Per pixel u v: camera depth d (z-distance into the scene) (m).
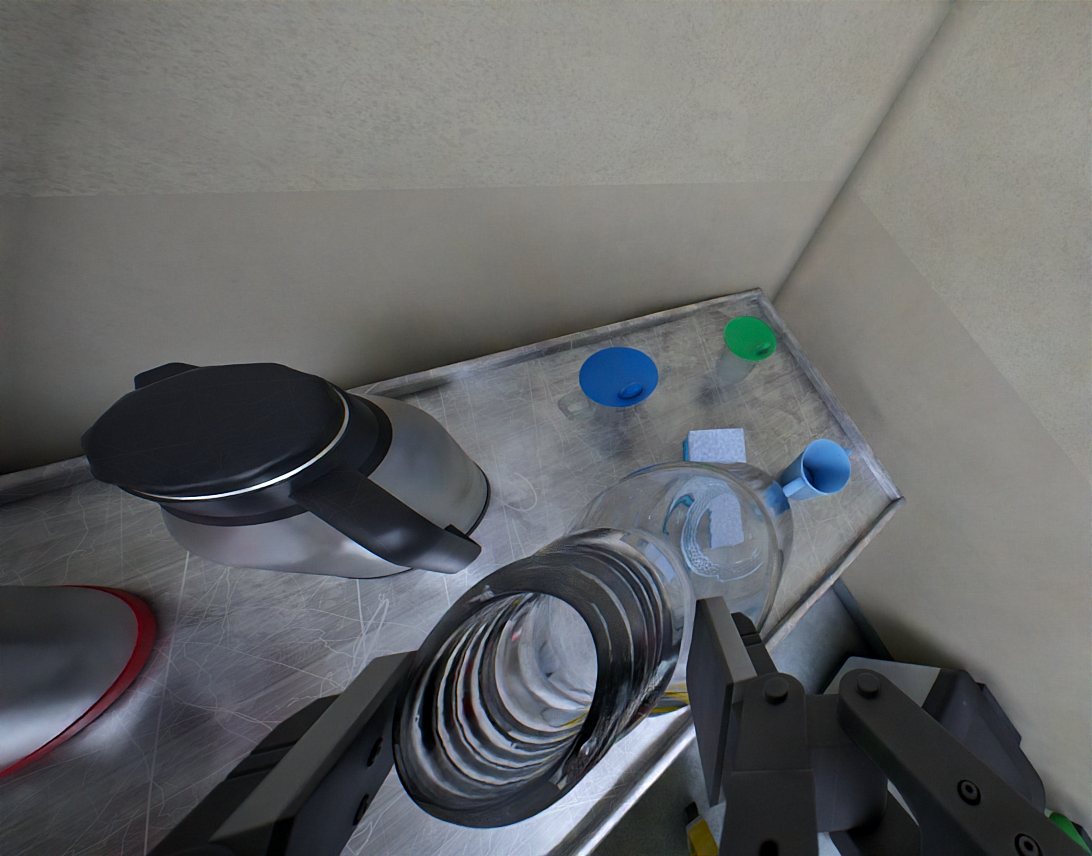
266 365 0.186
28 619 0.205
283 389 0.183
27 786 0.219
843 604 1.314
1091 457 0.573
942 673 0.884
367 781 0.064
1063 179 0.475
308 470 0.185
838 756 0.068
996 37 0.470
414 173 0.298
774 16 0.364
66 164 0.203
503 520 0.376
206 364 0.323
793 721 0.067
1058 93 0.449
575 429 0.447
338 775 0.055
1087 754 0.795
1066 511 0.632
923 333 0.698
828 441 0.507
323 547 0.217
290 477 0.181
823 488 0.527
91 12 0.174
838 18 0.406
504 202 0.358
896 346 0.752
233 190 0.247
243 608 0.282
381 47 0.234
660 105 0.370
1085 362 0.532
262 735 0.261
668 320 0.574
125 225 0.233
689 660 0.102
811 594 0.468
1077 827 0.834
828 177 0.652
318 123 0.245
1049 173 0.483
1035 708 0.852
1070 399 0.564
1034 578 0.726
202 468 0.160
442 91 0.268
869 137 0.625
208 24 0.194
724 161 0.480
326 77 0.231
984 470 0.715
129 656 0.244
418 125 0.275
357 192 0.286
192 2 0.186
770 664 0.087
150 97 0.201
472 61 0.264
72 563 0.258
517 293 0.459
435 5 0.233
